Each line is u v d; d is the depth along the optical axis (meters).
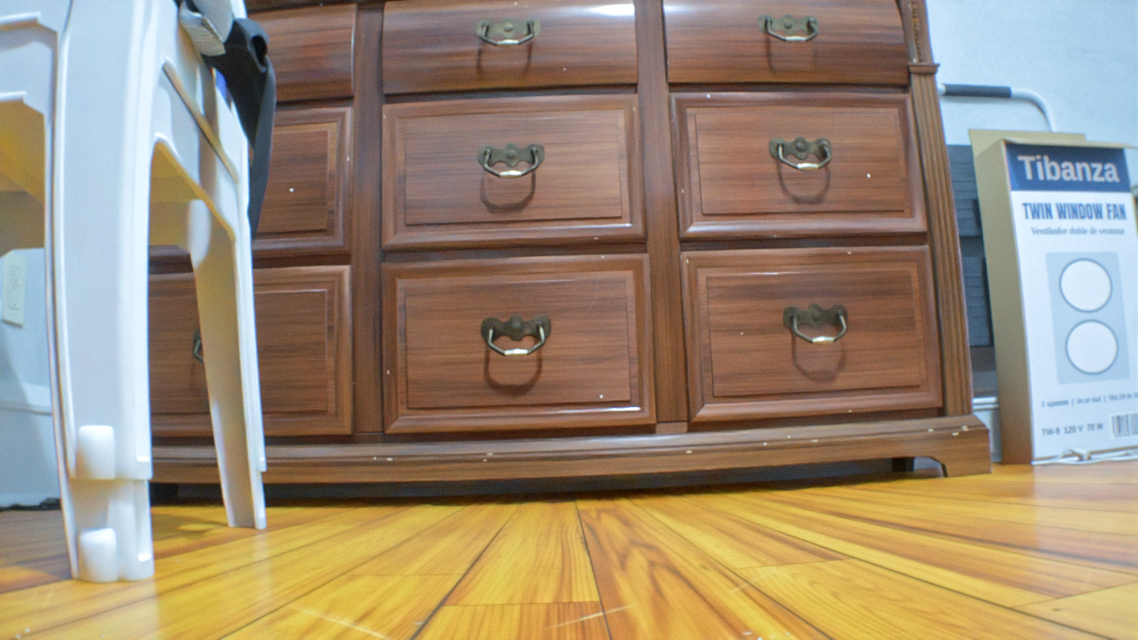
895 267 1.550
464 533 0.960
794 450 1.476
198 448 1.476
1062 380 1.652
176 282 1.525
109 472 0.554
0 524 0.936
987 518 0.758
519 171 1.559
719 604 0.458
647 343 1.519
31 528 0.915
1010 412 1.729
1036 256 1.686
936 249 1.548
